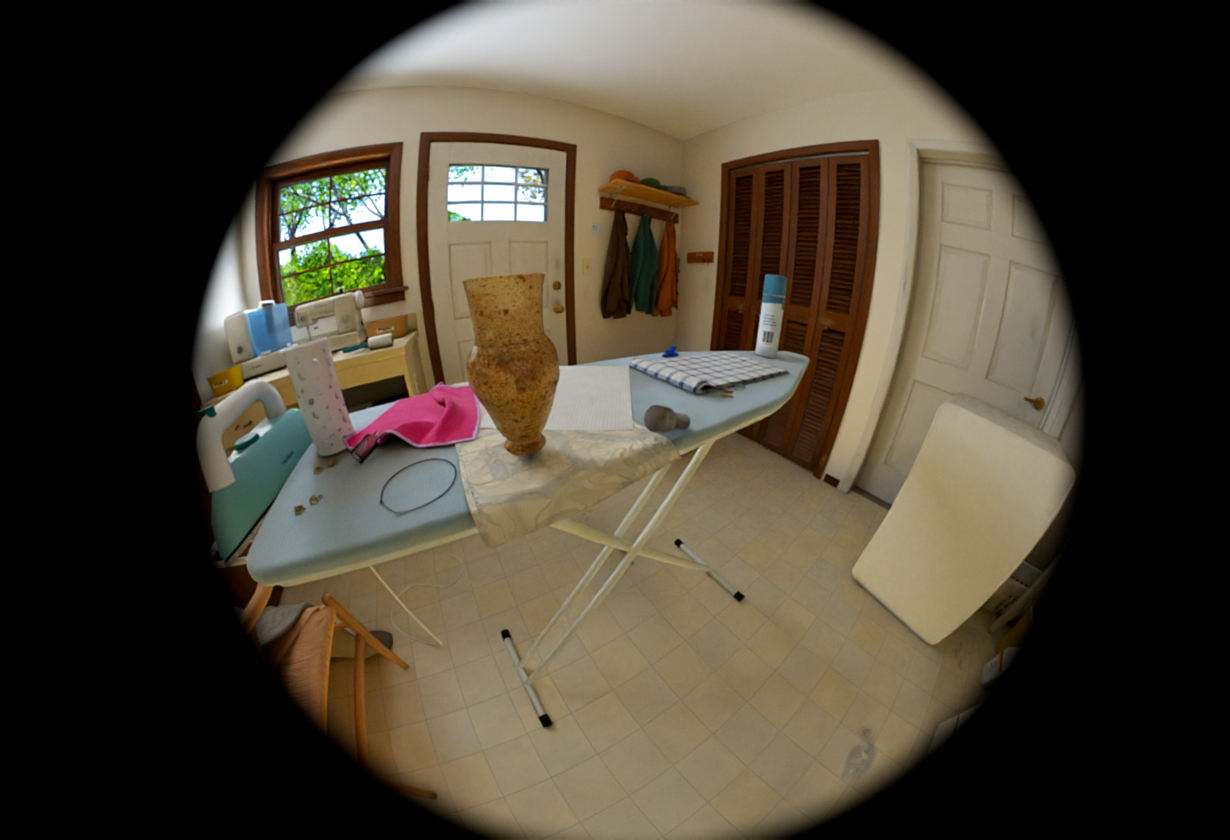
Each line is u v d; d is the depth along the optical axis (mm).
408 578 913
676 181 1918
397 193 961
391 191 938
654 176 1801
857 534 1212
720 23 524
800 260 1466
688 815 300
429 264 1253
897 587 762
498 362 213
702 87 1042
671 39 667
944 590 576
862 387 1344
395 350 871
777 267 1610
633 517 691
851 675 600
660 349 2497
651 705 618
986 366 802
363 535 164
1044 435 387
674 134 1675
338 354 853
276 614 280
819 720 493
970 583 488
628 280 1914
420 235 1145
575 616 903
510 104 1049
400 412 375
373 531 171
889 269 1044
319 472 218
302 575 120
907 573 731
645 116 1429
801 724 497
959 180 605
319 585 713
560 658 747
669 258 2004
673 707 610
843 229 1185
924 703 398
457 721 478
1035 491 329
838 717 482
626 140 1552
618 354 2260
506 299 201
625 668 732
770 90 947
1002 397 749
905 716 392
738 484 1654
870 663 617
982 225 612
